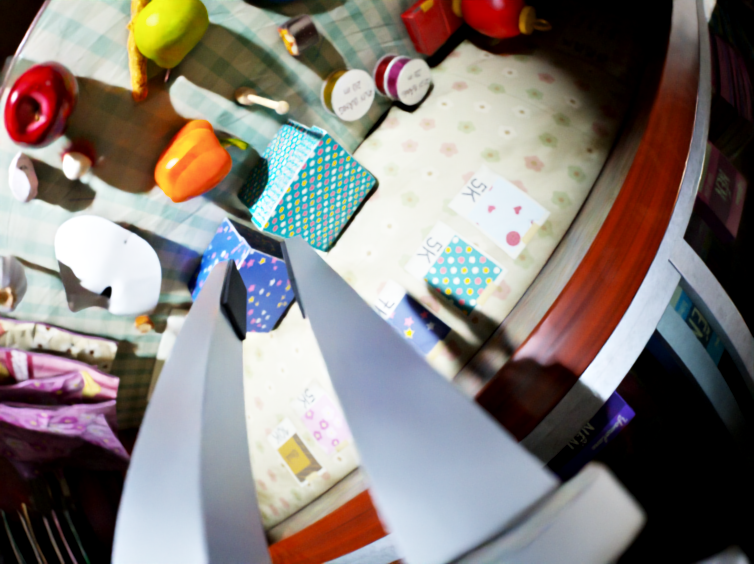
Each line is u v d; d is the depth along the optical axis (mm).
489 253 332
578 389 82
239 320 78
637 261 75
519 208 319
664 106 63
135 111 175
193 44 144
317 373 425
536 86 313
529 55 318
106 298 247
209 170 227
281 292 409
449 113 378
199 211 316
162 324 372
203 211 320
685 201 62
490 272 329
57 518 103
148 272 268
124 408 386
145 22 97
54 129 89
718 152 78
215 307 67
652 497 127
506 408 94
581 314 86
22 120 59
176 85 190
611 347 78
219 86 226
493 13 242
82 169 148
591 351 82
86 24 72
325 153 296
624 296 77
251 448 477
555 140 299
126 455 271
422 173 387
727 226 81
